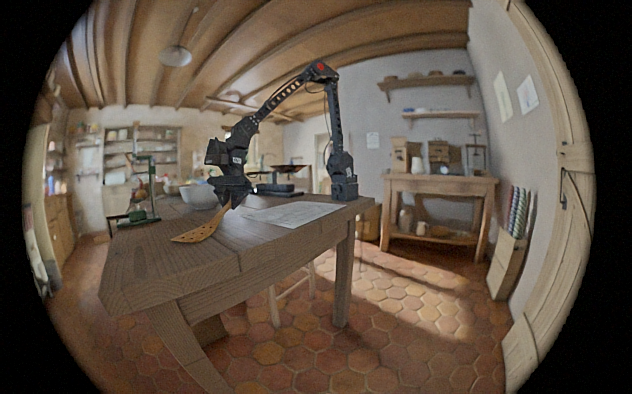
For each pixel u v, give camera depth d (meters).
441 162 1.595
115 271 0.126
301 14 1.237
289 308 1.017
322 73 0.575
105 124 1.752
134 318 0.570
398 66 1.830
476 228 1.417
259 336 0.755
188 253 0.228
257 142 5.151
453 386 0.228
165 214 0.476
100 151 1.760
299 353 0.651
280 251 0.316
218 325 0.694
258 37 1.573
